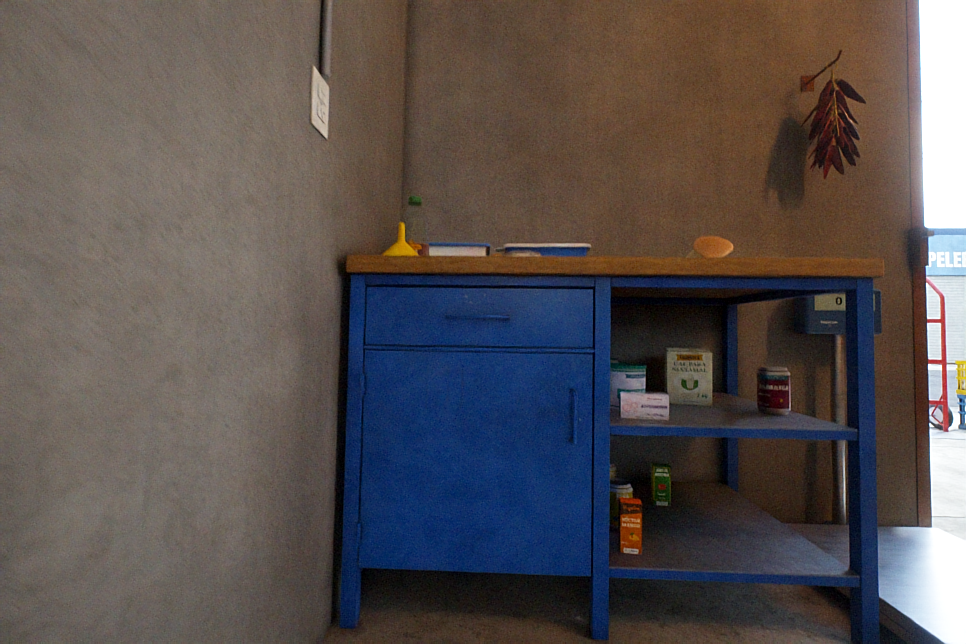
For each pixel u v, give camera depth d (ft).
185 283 1.598
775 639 2.972
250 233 2.003
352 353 3.096
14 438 1.045
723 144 4.868
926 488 4.613
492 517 2.999
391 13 4.370
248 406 2.010
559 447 3.002
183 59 1.570
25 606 1.075
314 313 2.698
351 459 3.065
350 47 3.242
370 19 3.704
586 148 4.933
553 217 4.916
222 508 1.834
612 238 4.878
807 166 4.817
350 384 3.088
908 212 4.750
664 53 4.940
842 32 4.863
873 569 2.884
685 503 4.101
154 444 1.468
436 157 5.004
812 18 4.884
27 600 1.079
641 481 4.696
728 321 4.669
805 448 4.693
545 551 2.978
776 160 4.835
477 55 5.034
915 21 4.823
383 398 3.071
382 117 4.113
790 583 2.915
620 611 3.249
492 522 2.999
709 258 2.930
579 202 4.911
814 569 2.970
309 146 2.591
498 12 5.044
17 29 1.036
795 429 2.955
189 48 1.599
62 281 1.152
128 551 1.372
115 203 1.305
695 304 4.717
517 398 3.027
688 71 4.919
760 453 4.711
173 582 1.564
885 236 4.749
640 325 4.824
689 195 4.860
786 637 2.994
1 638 1.024
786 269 2.905
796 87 4.859
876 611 2.872
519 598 3.390
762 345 4.758
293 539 2.472
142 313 1.410
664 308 4.820
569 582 3.618
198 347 1.672
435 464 3.029
